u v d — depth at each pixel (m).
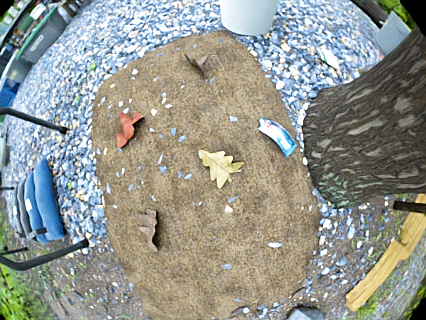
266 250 0.369
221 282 0.373
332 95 0.313
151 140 0.427
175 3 0.497
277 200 0.379
